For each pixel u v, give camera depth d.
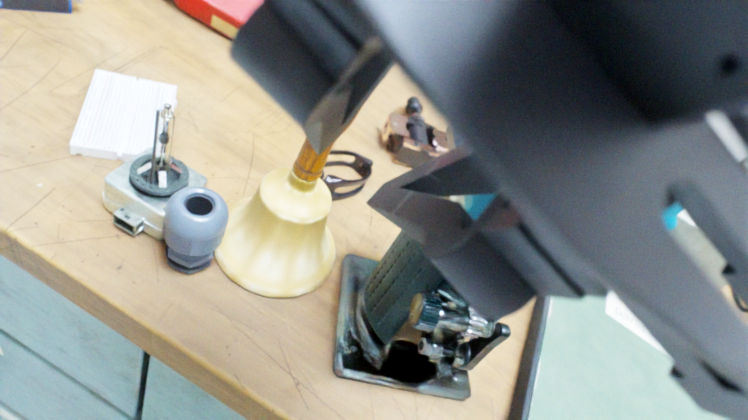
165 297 0.253
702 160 0.058
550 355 0.316
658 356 0.362
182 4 0.438
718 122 0.589
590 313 0.363
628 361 0.344
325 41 0.075
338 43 0.073
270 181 0.266
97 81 0.329
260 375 0.245
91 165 0.289
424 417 0.268
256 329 0.262
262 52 0.081
